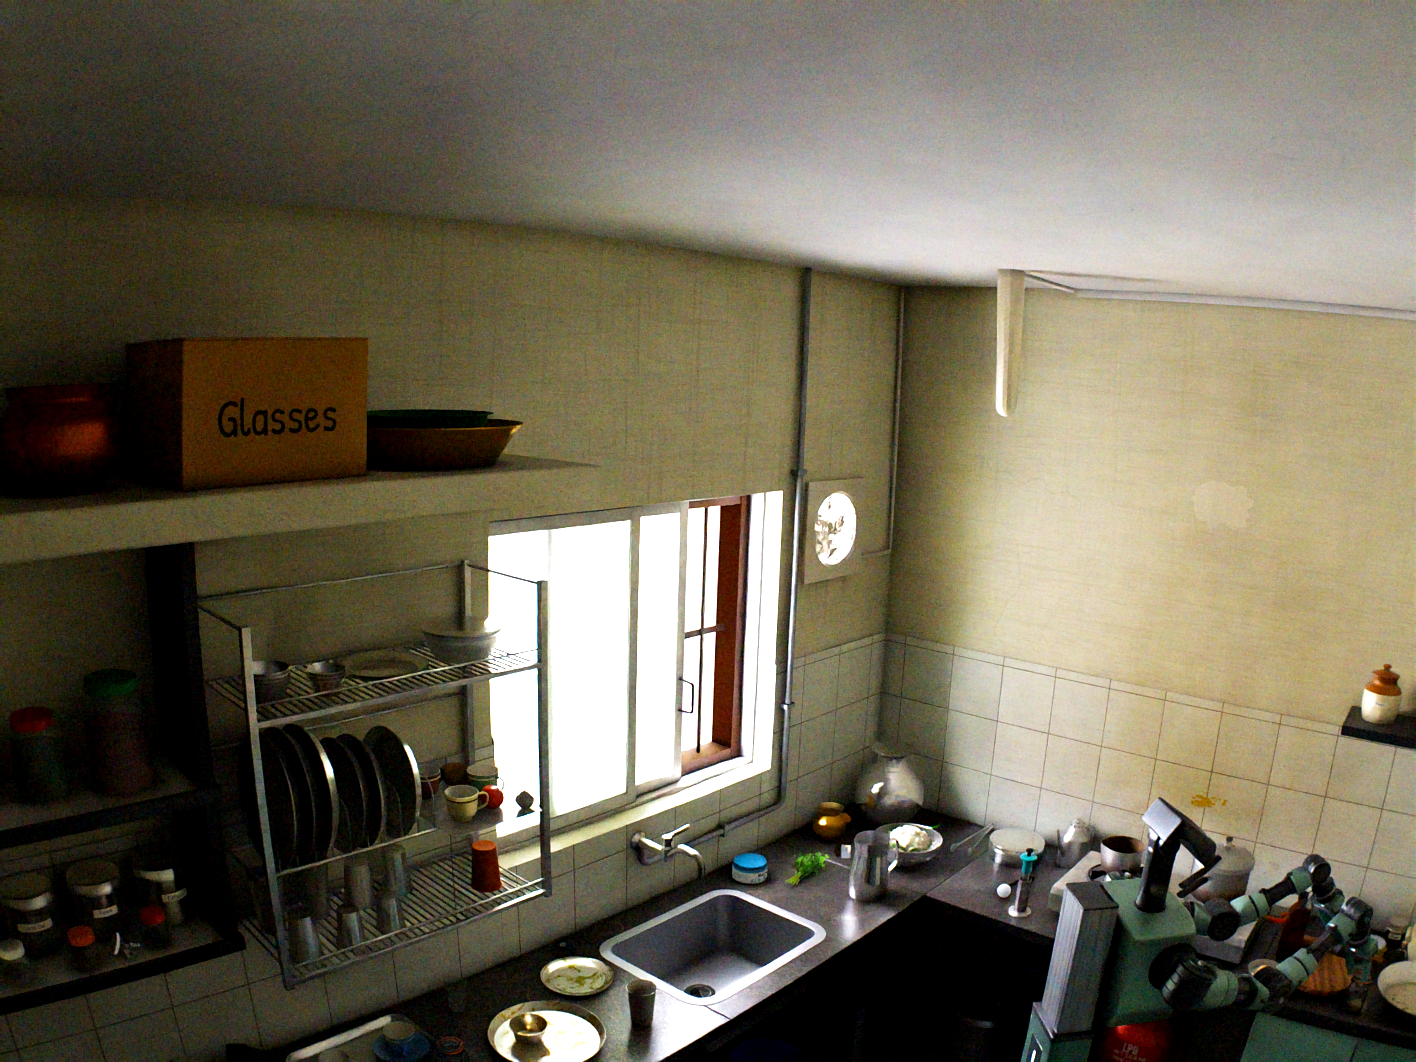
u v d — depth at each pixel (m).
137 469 1.614
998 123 1.185
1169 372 3.003
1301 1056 2.270
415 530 2.262
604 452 2.661
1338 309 2.599
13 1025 1.562
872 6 0.809
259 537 1.969
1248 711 2.911
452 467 1.884
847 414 3.445
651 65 1.027
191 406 1.469
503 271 2.340
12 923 1.495
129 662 1.772
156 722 1.826
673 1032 2.329
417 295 2.175
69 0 0.658
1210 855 2.062
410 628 2.283
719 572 3.372
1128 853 2.978
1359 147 0.997
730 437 3.020
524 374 2.433
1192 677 3.039
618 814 2.960
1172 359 2.991
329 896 2.140
